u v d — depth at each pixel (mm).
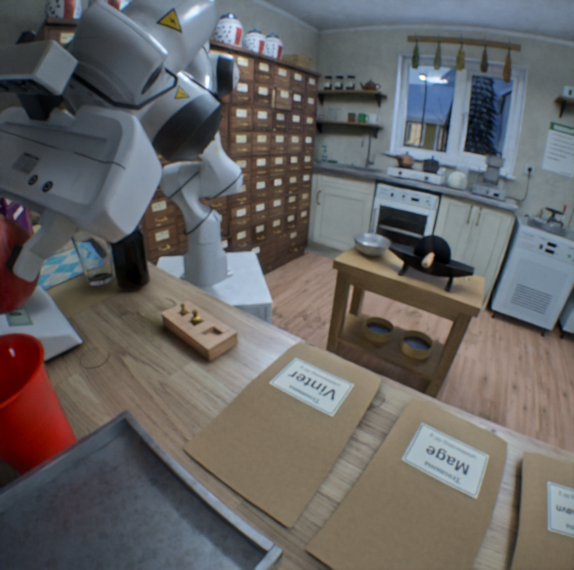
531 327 1994
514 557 145
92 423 272
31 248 147
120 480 160
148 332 425
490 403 1356
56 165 154
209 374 360
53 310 393
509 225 1865
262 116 1937
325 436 269
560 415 1204
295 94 2128
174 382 343
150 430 277
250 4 1866
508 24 1522
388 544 181
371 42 2392
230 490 229
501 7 1319
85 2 1028
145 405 306
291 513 211
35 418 161
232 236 2103
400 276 1282
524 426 1188
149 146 172
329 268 2819
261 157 2076
